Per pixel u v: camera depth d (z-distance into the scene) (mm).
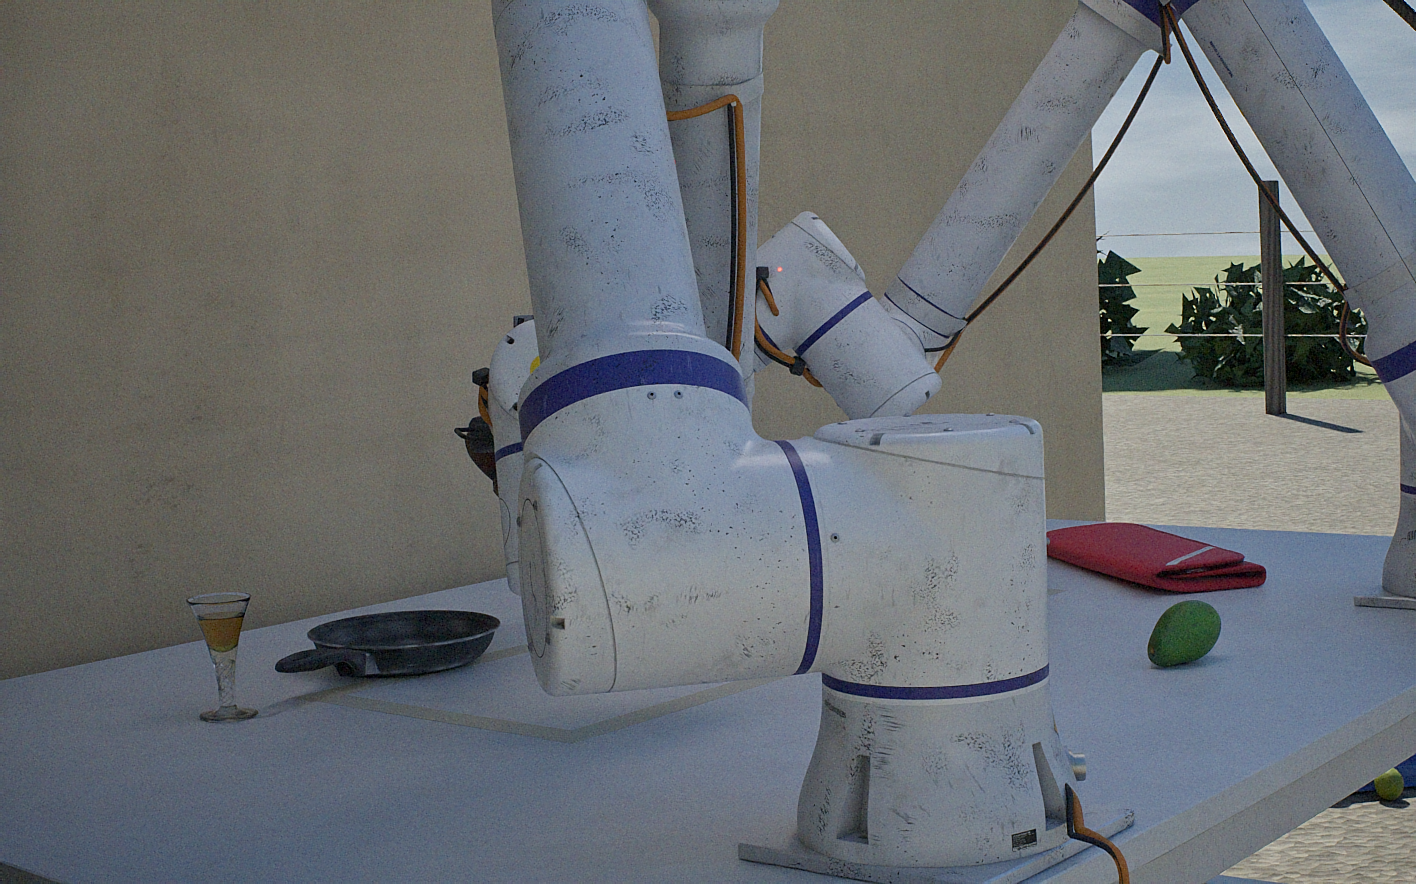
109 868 1526
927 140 3641
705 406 1433
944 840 1419
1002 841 1424
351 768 1821
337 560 2686
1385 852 3805
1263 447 10663
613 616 1371
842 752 1466
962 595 1424
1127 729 1830
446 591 2753
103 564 2414
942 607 1423
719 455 1422
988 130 3784
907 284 2349
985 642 1431
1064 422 4007
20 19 2295
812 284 2228
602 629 1373
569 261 1494
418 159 2768
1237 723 1825
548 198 1522
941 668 1428
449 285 2818
